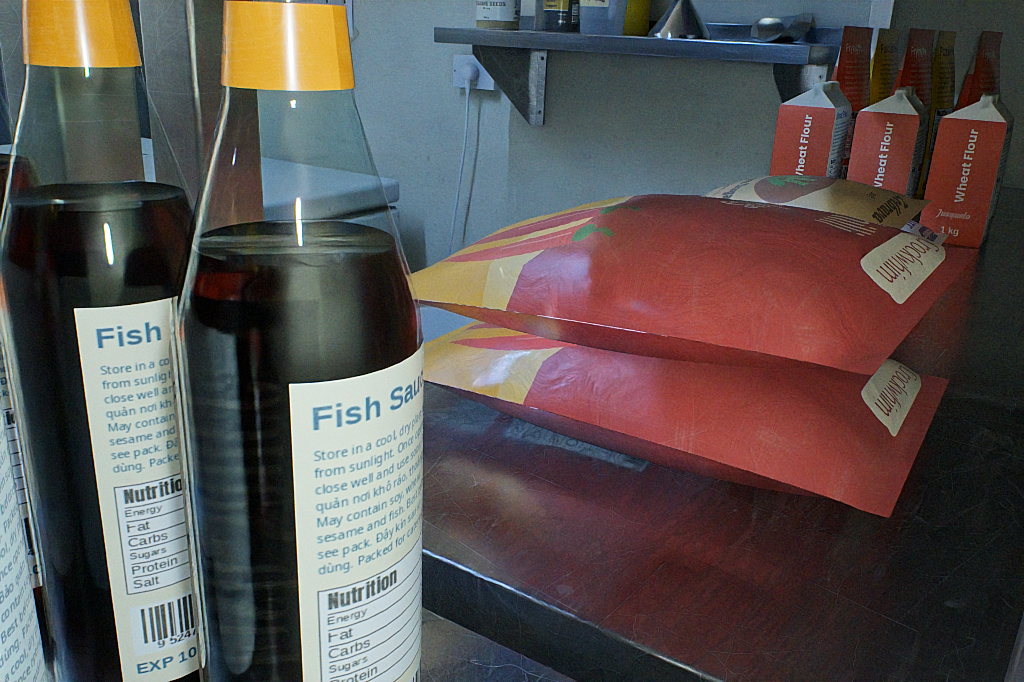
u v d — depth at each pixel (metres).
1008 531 0.461
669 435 0.483
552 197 2.127
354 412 0.220
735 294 0.441
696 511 0.468
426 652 0.356
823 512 0.472
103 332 0.261
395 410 0.230
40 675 0.219
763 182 0.901
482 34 1.769
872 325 0.432
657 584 0.406
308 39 0.204
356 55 2.349
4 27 0.380
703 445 0.474
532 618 0.394
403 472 0.239
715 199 0.553
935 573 0.423
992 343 0.747
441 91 2.227
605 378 0.510
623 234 0.507
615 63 1.948
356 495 0.228
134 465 0.278
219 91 0.439
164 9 0.424
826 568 0.423
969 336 0.762
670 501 0.477
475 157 2.221
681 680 0.357
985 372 0.681
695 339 0.443
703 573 0.415
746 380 0.491
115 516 0.281
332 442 0.219
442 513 0.456
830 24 1.685
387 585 0.244
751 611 0.389
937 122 1.409
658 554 0.429
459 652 0.357
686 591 0.401
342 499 0.226
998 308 0.845
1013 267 1.001
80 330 0.259
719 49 1.515
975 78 1.170
